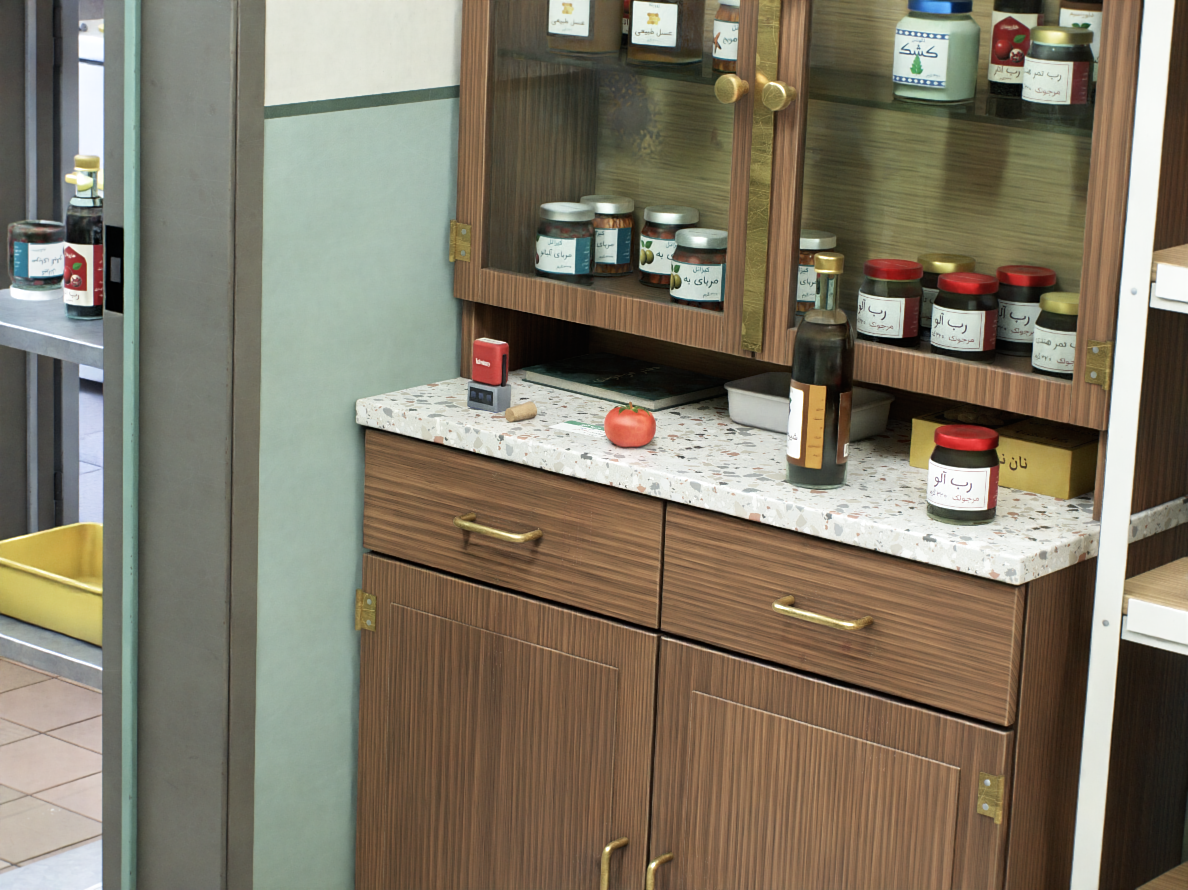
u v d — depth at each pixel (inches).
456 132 143.69
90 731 195.61
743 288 133.59
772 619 128.04
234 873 140.77
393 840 144.44
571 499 134.05
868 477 130.61
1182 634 118.80
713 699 130.62
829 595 125.95
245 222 133.58
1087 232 122.24
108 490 140.87
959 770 123.16
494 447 135.92
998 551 120.04
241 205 133.20
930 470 124.00
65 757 190.76
